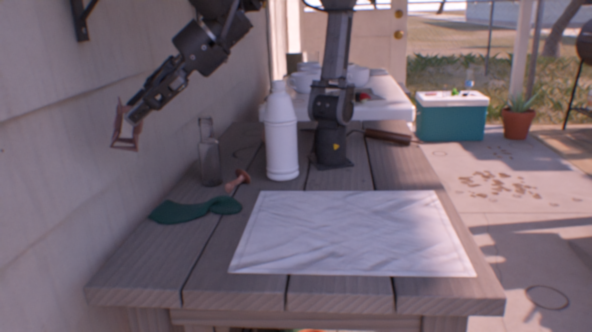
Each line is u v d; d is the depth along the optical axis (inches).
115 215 28.98
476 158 134.95
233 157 41.64
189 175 37.51
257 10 25.98
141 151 32.43
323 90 38.15
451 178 120.41
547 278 75.42
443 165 130.24
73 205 23.96
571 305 68.39
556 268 78.11
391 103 56.05
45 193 21.78
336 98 36.12
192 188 34.72
